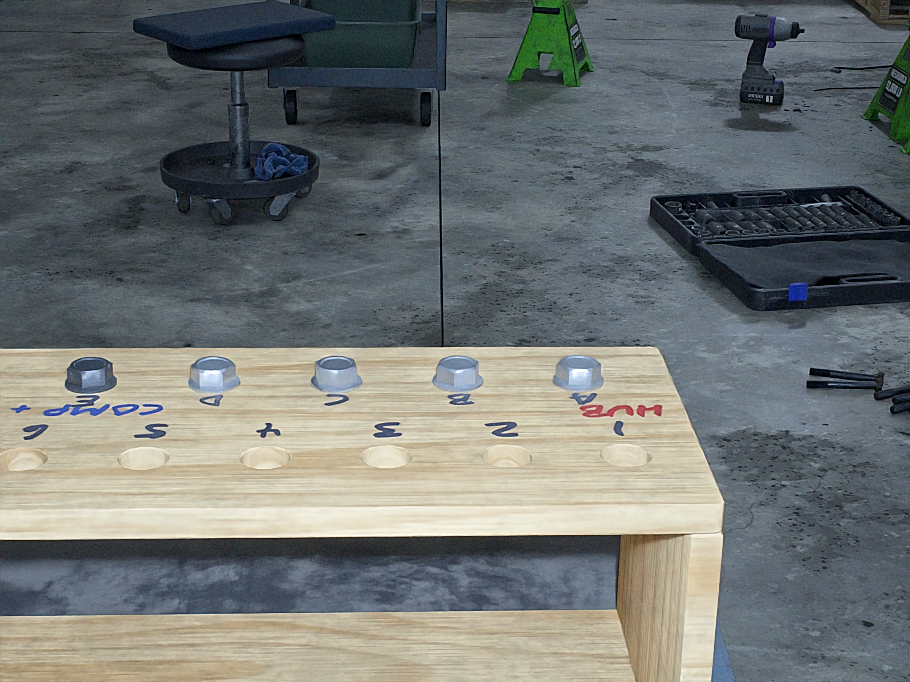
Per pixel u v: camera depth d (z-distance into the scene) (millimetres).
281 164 4192
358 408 669
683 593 615
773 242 3940
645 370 709
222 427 650
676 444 642
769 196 4246
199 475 612
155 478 609
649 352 728
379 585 824
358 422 657
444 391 686
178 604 804
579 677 730
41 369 701
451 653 746
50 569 834
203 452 630
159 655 741
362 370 705
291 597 812
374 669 733
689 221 4102
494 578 832
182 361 711
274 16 4056
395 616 775
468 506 593
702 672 622
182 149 4281
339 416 661
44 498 593
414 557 850
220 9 4128
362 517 592
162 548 855
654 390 690
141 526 589
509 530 596
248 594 814
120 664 734
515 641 756
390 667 735
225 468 617
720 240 3910
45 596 809
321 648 748
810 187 4317
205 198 4057
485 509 593
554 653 748
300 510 590
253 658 740
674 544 633
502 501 596
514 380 697
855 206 4263
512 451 640
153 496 596
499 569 840
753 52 5303
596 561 849
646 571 697
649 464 626
